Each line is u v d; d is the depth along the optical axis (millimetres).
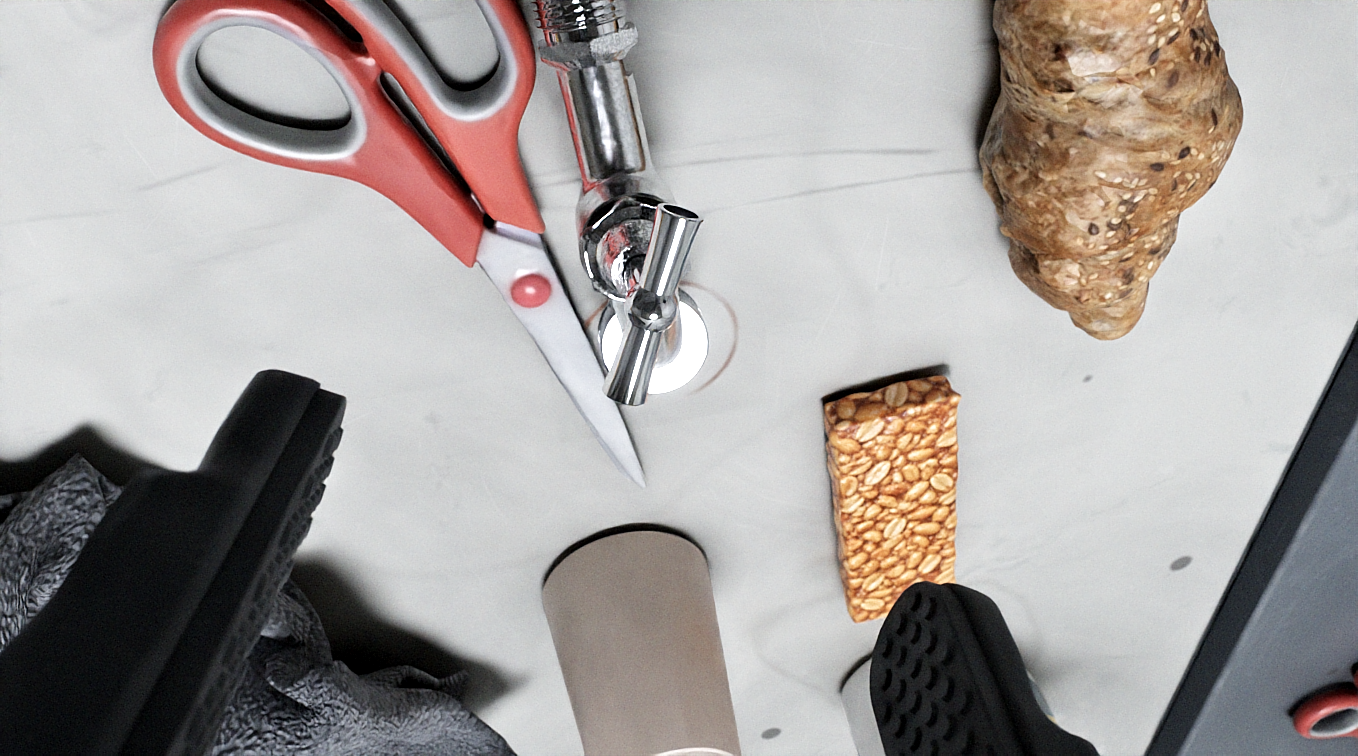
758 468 386
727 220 312
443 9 253
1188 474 451
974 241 338
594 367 324
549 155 285
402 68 247
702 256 318
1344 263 385
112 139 255
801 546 423
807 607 452
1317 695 623
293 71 254
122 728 78
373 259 293
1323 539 512
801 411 372
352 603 384
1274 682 606
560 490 370
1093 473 435
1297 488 500
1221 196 350
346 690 336
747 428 371
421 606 394
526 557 390
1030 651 520
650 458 370
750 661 469
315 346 308
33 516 293
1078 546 468
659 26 268
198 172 266
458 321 313
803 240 323
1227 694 603
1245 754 666
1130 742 616
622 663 355
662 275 204
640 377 212
